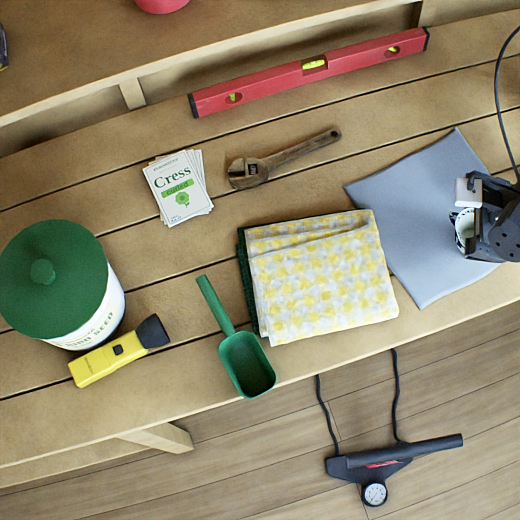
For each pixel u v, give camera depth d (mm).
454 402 1822
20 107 756
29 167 1159
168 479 1792
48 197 1137
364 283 1033
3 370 1041
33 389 1035
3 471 1507
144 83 1180
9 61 781
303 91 1179
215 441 1822
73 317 902
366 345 1028
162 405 1013
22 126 1166
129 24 786
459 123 1149
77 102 1162
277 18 777
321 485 1769
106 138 1168
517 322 1885
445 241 1074
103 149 1161
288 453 1802
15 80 770
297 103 1171
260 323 1025
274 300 1031
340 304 1023
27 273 924
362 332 1035
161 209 1108
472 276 1052
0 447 999
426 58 1193
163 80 1191
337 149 1138
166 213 1105
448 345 1876
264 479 1782
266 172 1114
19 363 1044
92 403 1018
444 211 1091
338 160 1132
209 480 1787
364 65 1184
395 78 1180
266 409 1845
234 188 1123
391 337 1030
